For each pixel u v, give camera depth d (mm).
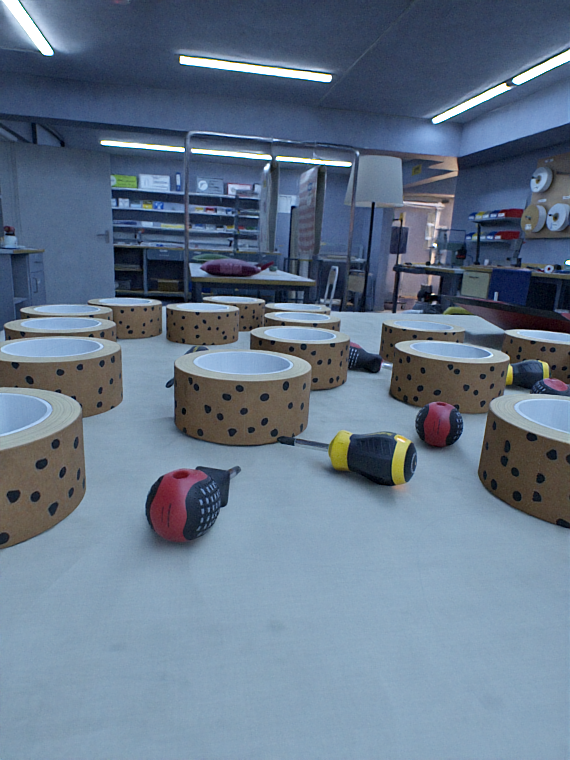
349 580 222
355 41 3243
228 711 156
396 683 170
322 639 187
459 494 307
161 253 7907
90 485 293
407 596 213
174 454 342
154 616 194
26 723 149
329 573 226
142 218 8360
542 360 594
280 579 220
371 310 8534
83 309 684
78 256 5729
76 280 5787
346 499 294
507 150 4704
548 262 4451
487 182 5351
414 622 198
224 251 8078
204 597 206
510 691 169
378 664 177
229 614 197
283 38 3255
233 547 241
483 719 158
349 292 8631
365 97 4399
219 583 215
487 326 1086
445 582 224
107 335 525
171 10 2946
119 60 3812
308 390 389
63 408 275
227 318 725
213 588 212
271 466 332
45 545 235
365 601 209
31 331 485
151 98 4471
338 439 320
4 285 3730
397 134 4964
